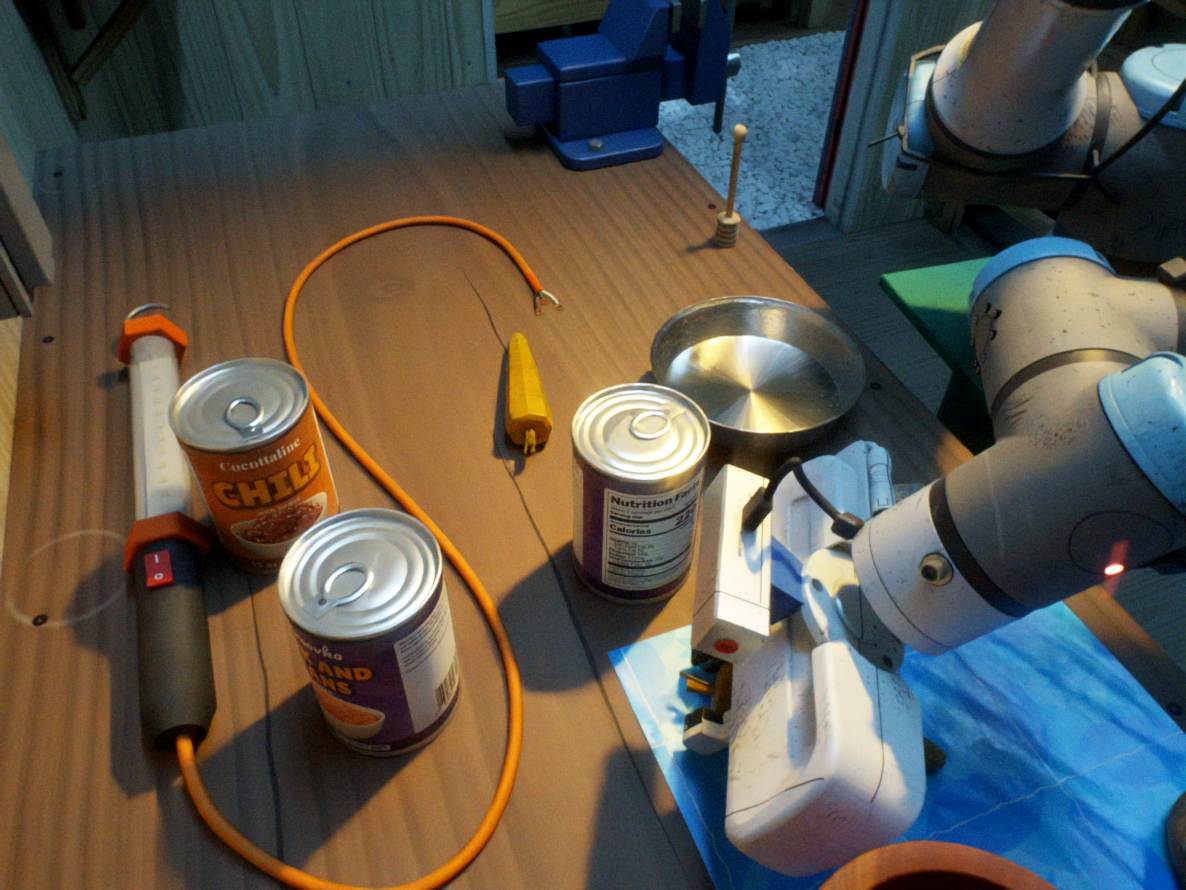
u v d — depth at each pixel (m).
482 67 1.838
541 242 0.831
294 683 0.509
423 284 0.783
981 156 0.579
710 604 0.378
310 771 0.473
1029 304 0.389
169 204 0.875
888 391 0.685
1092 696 0.504
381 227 0.837
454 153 0.951
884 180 0.658
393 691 0.438
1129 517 0.315
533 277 0.779
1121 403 0.316
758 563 0.396
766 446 0.612
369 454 0.637
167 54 1.622
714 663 0.498
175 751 0.469
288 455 0.509
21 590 0.554
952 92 0.566
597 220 0.858
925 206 2.548
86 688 0.507
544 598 0.550
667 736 0.486
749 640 0.373
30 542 0.581
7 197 0.528
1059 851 0.445
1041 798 0.463
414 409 0.670
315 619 0.413
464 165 0.933
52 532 0.586
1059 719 0.494
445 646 0.456
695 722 0.462
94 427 0.656
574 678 0.511
